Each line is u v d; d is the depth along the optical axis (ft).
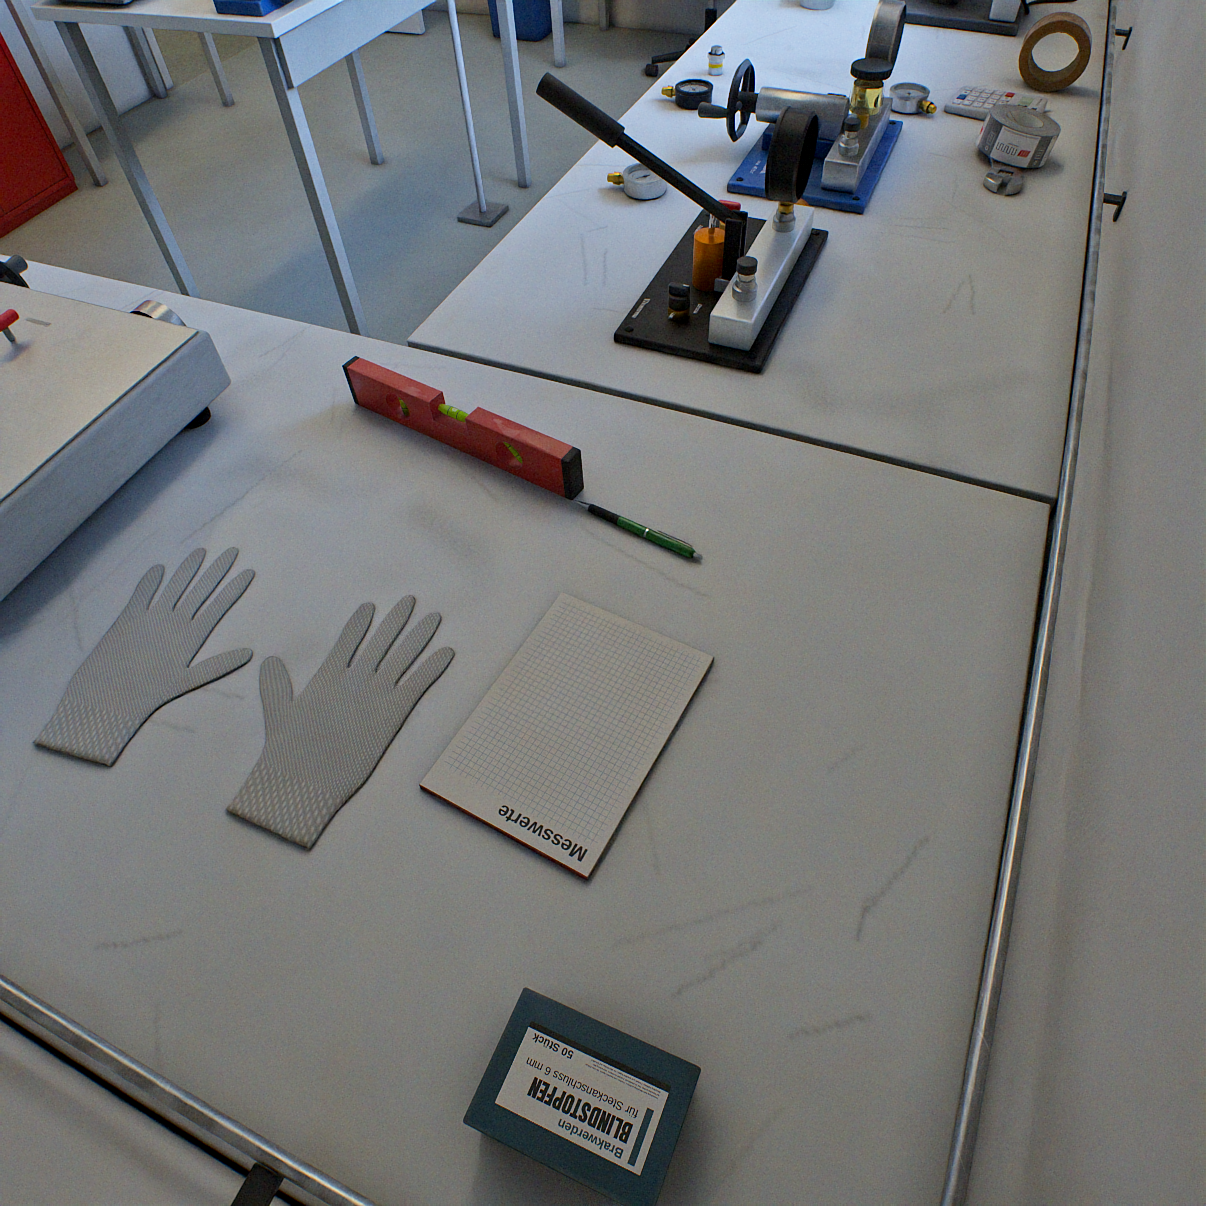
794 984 1.747
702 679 2.224
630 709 2.156
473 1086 1.652
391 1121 1.618
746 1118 1.597
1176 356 1.840
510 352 3.173
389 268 9.165
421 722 2.183
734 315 2.984
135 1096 1.657
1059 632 2.146
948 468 2.688
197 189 10.657
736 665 2.253
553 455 2.551
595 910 1.863
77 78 11.660
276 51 6.079
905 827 1.951
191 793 2.081
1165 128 2.635
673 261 3.458
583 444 2.829
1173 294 2.006
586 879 1.900
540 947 1.818
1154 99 2.963
